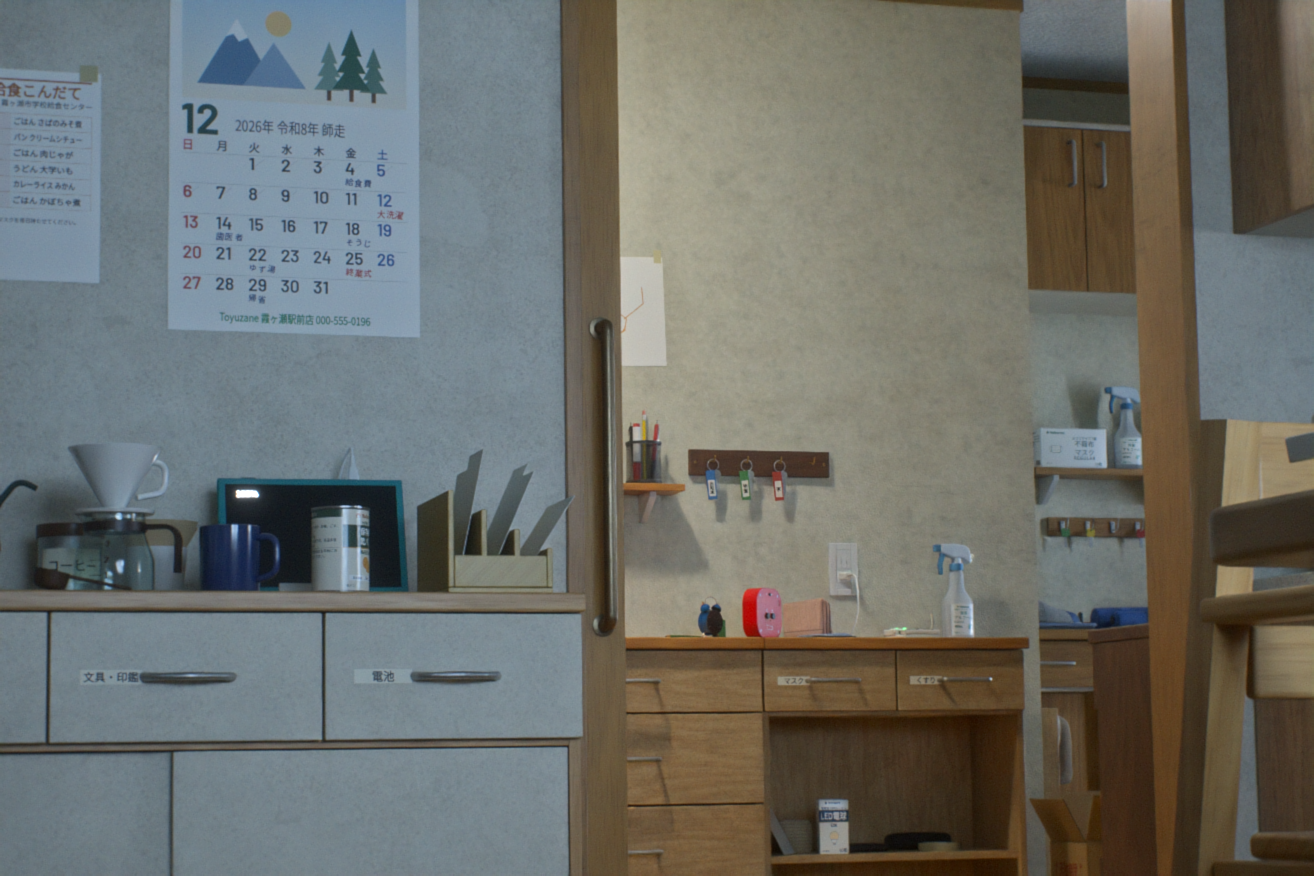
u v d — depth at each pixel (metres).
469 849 3.578
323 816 3.527
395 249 3.998
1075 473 7.234
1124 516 7.389
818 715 6.041
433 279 4.012
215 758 3.495
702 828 5.913
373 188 3.999
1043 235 7.048
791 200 6.457
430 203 4.024
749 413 6.362
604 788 4.046
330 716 3.525
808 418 6.404
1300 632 1.908
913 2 6.604
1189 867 1.888
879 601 6.403
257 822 3.501
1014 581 6.510
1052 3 6.741
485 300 4.032
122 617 3.462
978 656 6.151
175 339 3.889
